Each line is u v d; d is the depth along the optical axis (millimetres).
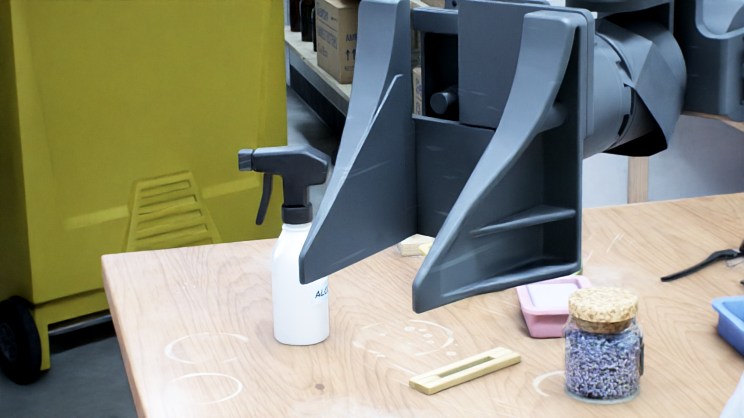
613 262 1761
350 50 5033
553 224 631
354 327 1588
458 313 1619
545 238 635
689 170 3558
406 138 667
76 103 3756
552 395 1412
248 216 4117
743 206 1954
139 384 1462
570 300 1393
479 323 1589
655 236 1848
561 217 620
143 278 1752
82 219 3824
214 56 3971
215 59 3975
